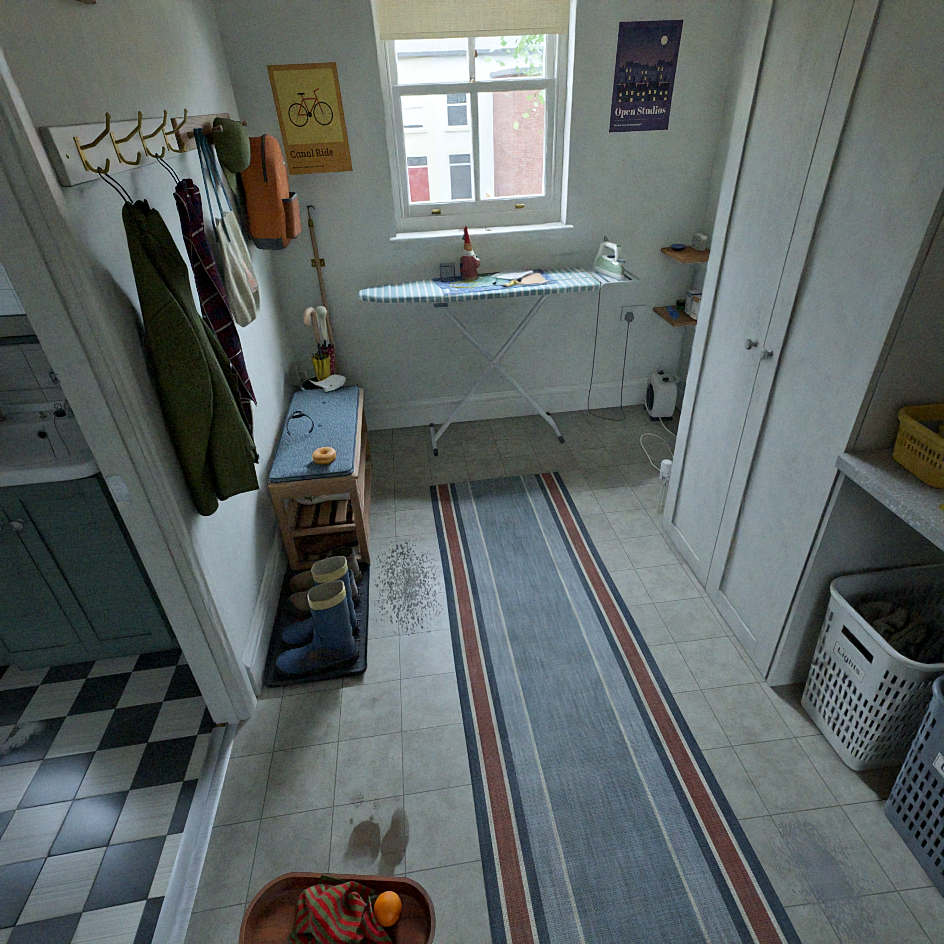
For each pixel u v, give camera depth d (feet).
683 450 7.857
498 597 7.735
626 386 12.081
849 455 4.896
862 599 5.721
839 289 4.861
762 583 6.392
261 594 7.205
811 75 4.977
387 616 7.545
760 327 5.909
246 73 8.620
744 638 6.840
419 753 5.965
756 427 6.145
